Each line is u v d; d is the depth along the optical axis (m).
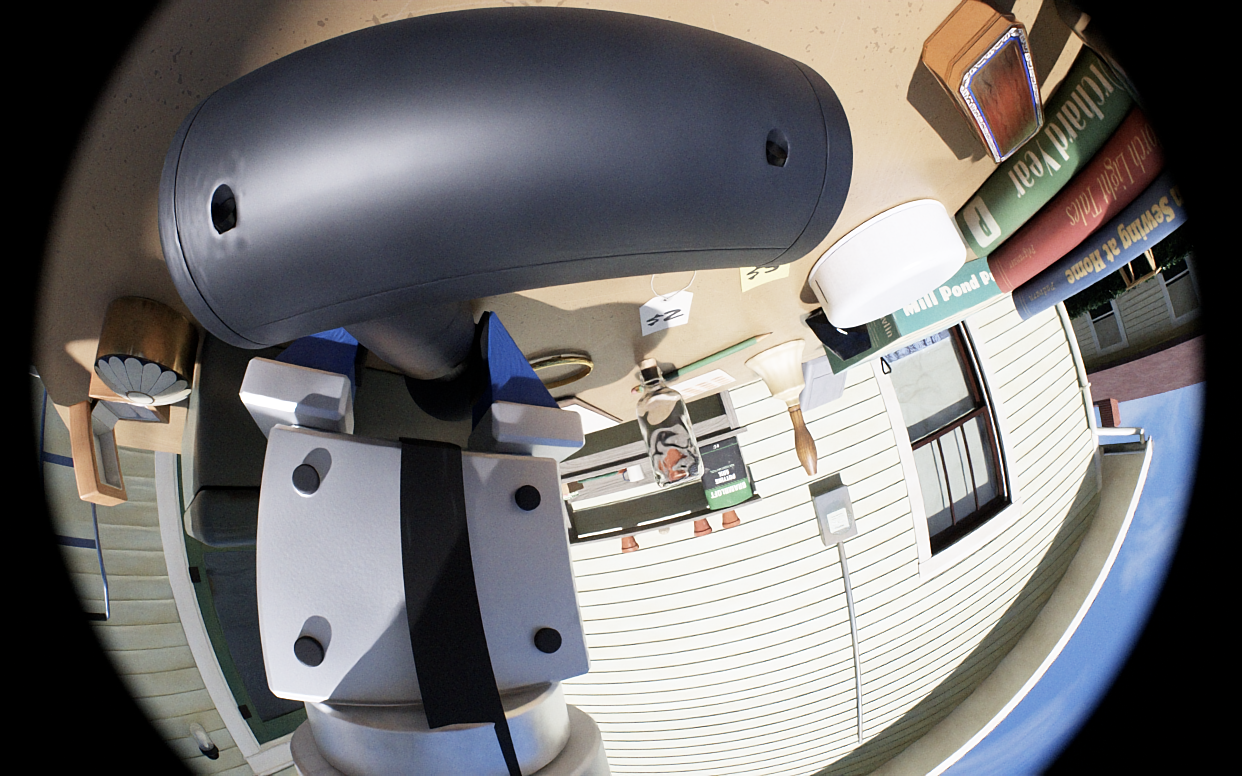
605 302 0.169
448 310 0.072
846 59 0.057
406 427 0.166
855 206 0.130
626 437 2.215
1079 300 2.010
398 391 0.169
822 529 1.694
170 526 0.575
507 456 0.081
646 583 1.979
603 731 1.772
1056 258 0.082
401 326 0.061
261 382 0.053
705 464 1.793
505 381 0.101
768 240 0.052
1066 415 1.208
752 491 1.850
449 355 0.089
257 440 0.086
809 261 0.180
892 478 1.694
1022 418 1.400
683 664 1.792
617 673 1.873
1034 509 1.204
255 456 0.083
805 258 0.175
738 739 1.510
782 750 1.372
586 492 2.160
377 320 0.056
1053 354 1.334
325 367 0.068
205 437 0.064
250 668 0.621
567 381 0.274
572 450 0.103
